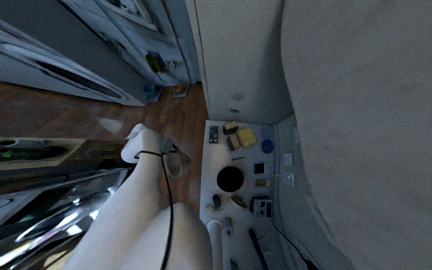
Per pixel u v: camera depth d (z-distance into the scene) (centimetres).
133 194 15.5
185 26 93.7
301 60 8.9
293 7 12.0
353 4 7.3
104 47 119.6
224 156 63.1
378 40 6.0
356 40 6.5
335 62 6.8
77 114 164.1
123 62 130.8
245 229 50.3
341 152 5.8
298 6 11.3
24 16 95.0
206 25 16.6
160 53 117.3
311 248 37.6
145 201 15.6
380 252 5.6
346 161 5.7
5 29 95.1
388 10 6.1
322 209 6.7
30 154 95.5
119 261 12.5
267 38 17.8
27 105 165.7
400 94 5.1
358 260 6.2
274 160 62.2
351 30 6.8
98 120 161.9
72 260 13.0
